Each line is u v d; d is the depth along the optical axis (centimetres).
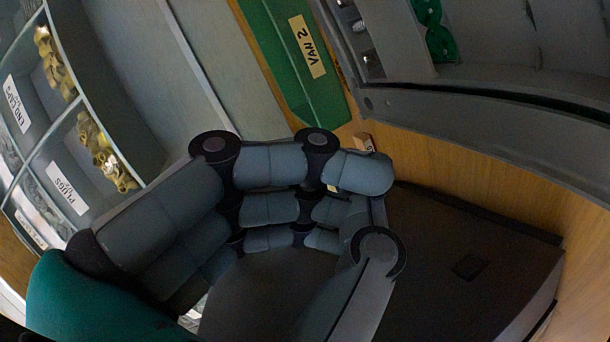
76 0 22.4
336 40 10.3
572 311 5.6
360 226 6.7
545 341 7.9
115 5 28.8
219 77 42.9
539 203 9.0
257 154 5.9
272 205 7.3
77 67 22.2
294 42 25.0
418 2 6.5
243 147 5.9
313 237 8.9
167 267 5.1
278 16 23.0
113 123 29.2
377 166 6.2
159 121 42.0
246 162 5.8
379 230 6.5
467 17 5.0
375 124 26.6
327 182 6.7
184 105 42.7
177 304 5.9
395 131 23.1
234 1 35.5
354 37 9.8
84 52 24.7
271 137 51.7
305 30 24.7
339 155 6.4
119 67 34.6
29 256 26.9
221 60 41.6
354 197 7.7
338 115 30.8
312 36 25.3
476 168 14.0
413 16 5.5
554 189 7.6
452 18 5.6
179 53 38.2
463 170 15.6
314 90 28.3
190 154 5.5
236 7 36.2
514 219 11.6
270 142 6.6
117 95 33.3
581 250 5.6
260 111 48.5
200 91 42.7
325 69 27.6
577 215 6.0
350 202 7.6
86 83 24.1
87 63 25.3
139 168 32.1
